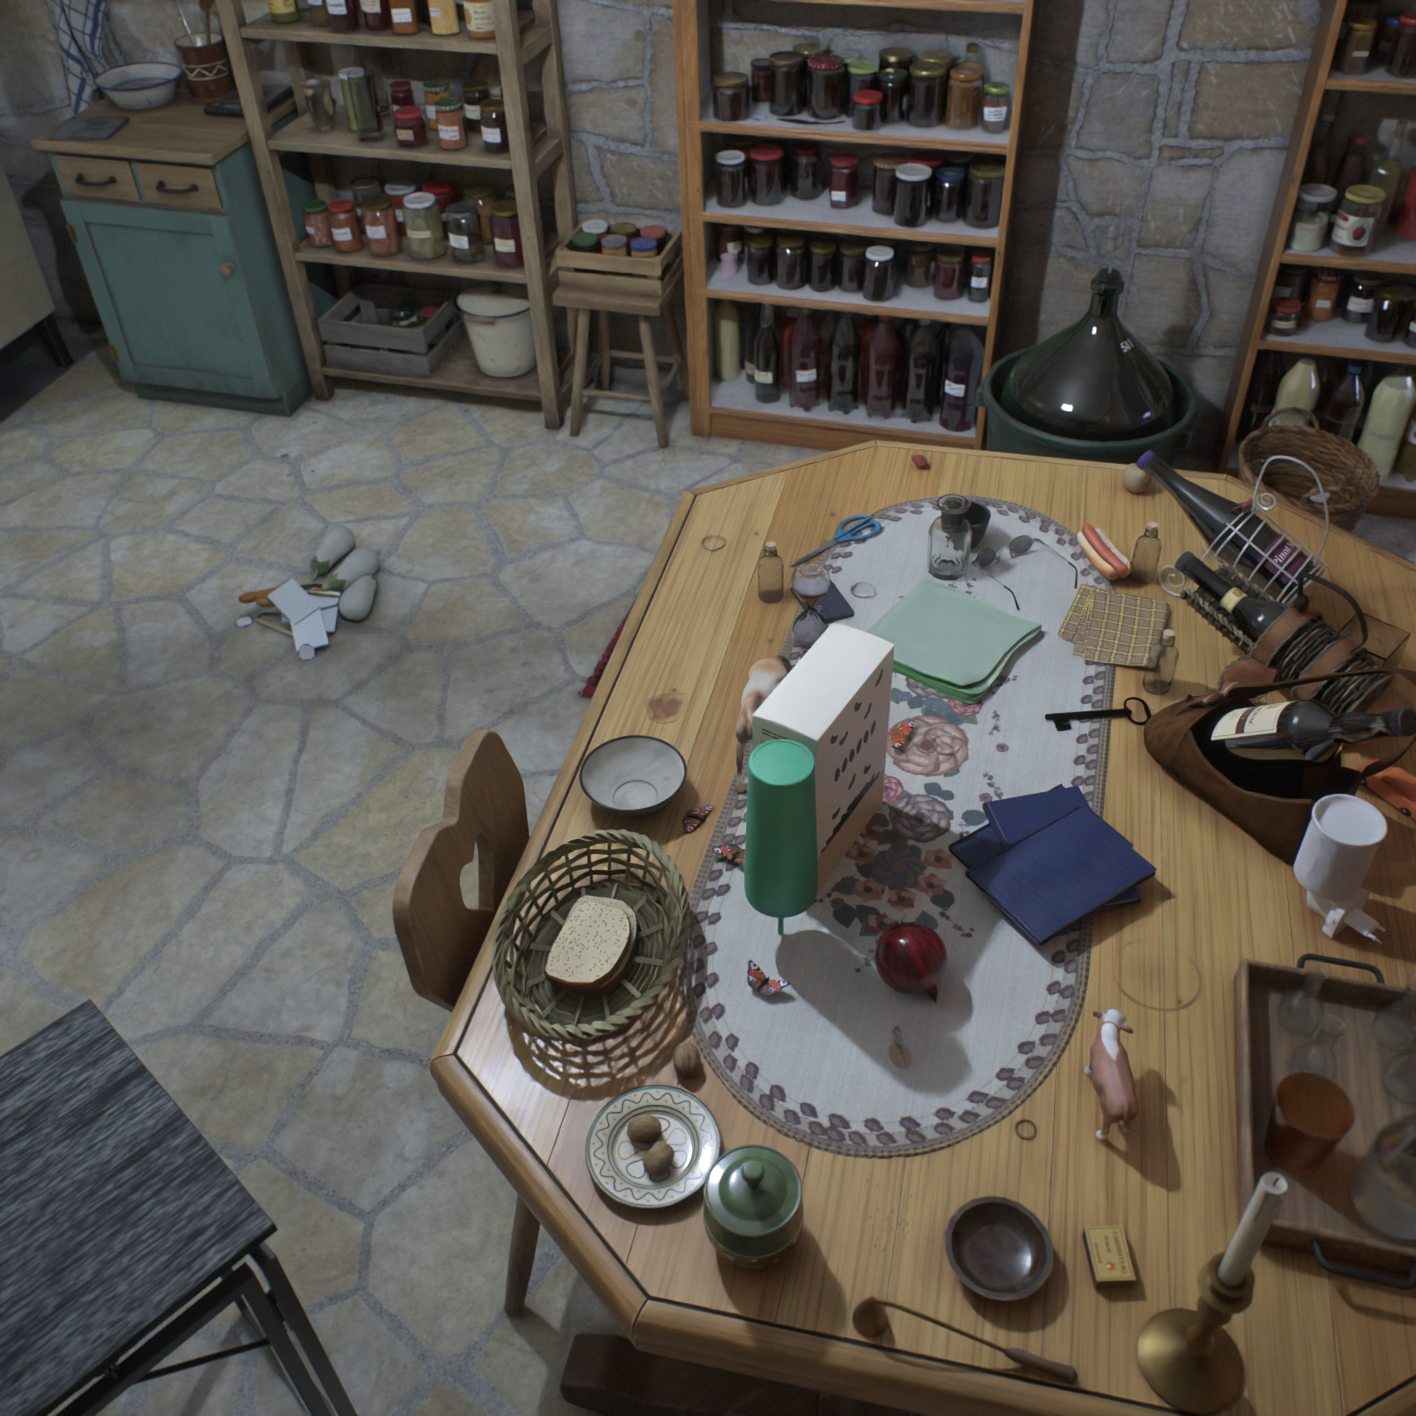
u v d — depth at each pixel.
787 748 1.450
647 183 3.735
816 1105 1.450
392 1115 2.302
